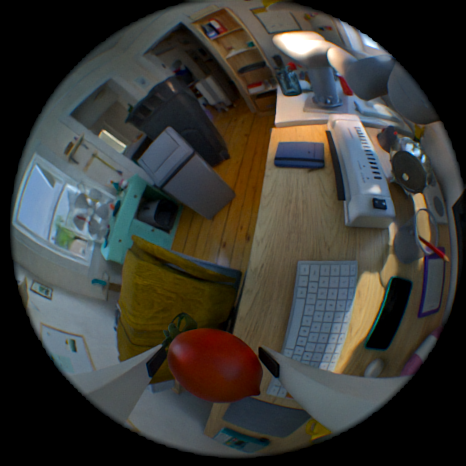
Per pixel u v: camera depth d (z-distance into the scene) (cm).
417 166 10.5
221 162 171.8
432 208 11.5
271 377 20.4
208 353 5.9
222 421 15.2
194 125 118.3
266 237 33.7
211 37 57.1
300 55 15.3
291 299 26.4
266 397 17.7
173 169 91.1
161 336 26.7
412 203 17.1
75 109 43.7
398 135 20.8
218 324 43.9
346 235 25.3
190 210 165.8
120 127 373.7
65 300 51.0
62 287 61.1
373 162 20.1
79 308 60.9
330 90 28.0
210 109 281.8
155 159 86.7
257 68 100.0
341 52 8.4
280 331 24.7
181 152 87.3
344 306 19.3
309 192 32.3
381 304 16.4
